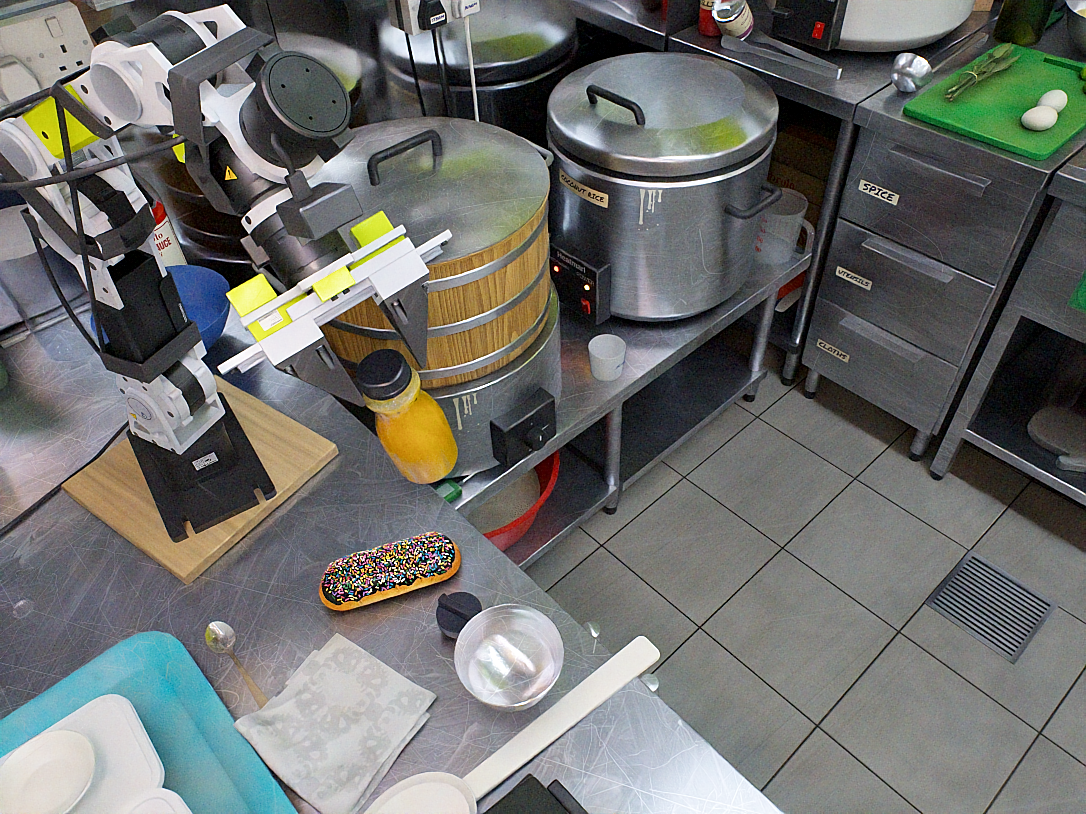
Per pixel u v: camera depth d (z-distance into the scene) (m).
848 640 1.804
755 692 1.731
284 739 0.820
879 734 1.663
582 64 1.817
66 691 0.853
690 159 1.471
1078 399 1.995
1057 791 1.580
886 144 1.714
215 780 0.799
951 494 2.064
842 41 1.809
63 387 1.200
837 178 1.877
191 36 0.598
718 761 0.801
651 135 1.494
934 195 1.693
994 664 1.756
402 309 0.652
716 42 1.926
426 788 0.789
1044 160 1.519
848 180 1.822
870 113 1.683
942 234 1.723
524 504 1.887
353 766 0.804
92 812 0.735
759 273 1.893
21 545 1.009
